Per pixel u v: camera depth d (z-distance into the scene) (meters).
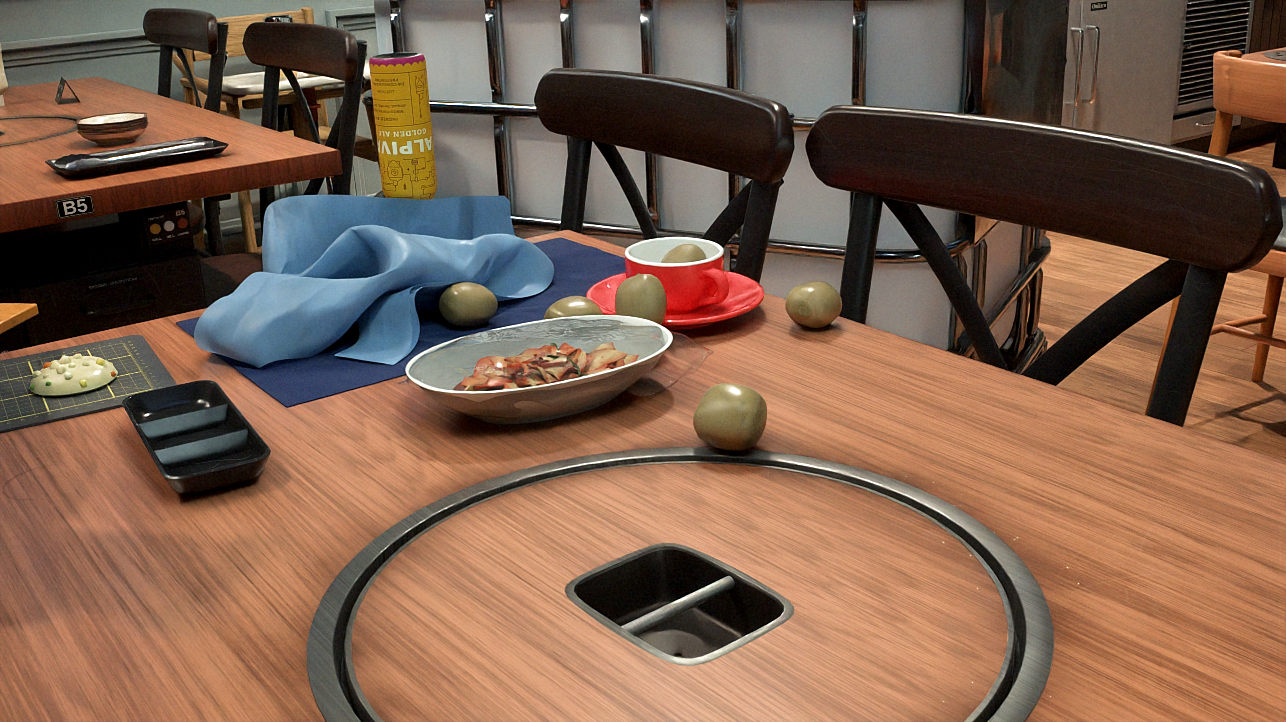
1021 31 2.249
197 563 0.749
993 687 0.607
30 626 0.687
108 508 0.823
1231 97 2.381
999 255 2.493
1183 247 0.981
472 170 2.431
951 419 0.912
